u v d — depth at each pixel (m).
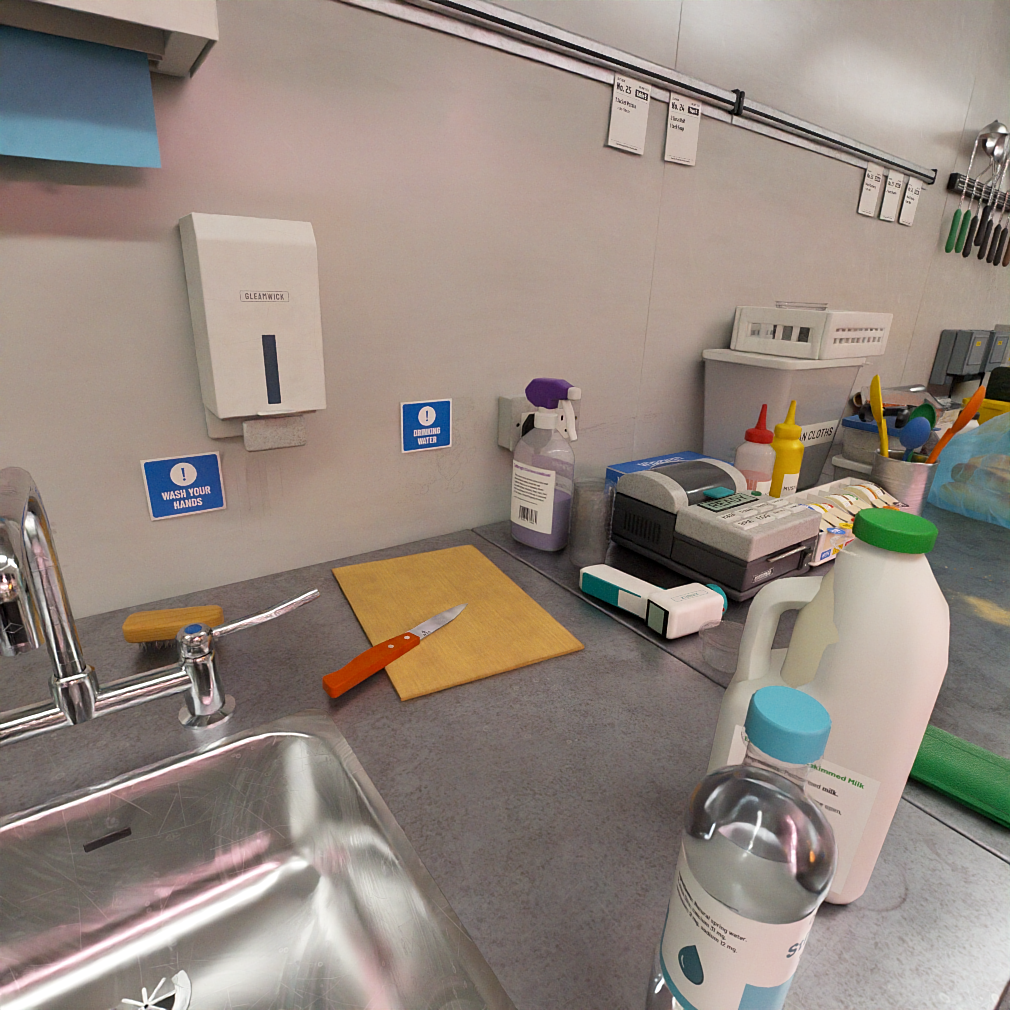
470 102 0.765
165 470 0.686
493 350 0.905
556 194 0.885
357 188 0.718
